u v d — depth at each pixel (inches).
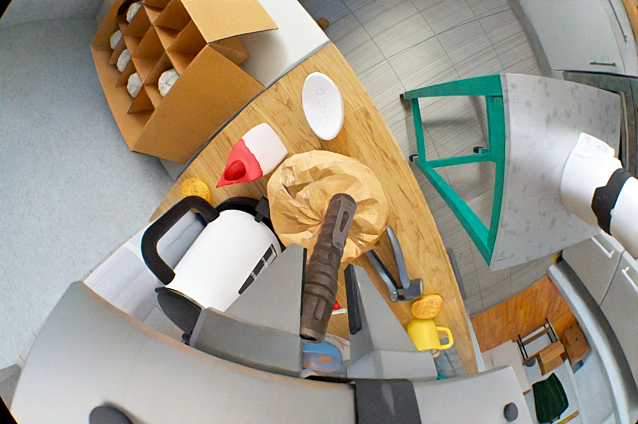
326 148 12.61
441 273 15.59
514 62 30.11
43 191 7.54
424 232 14.15
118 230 15.00
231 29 10.75
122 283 8.48
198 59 10.69
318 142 12.51
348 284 3.33
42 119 7.02
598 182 6.16
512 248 13.09
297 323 2.09
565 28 12.02
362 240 10.22
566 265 46.36
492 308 64.87
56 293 6.67
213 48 10.55
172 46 11.41
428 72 36.87
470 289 61.34
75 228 10.49
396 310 18.23
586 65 12.54
